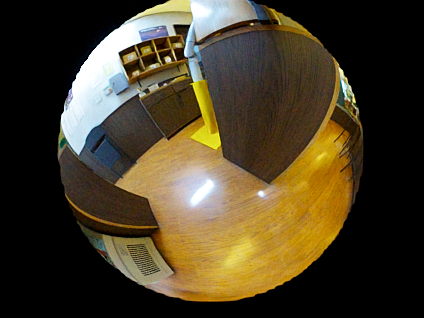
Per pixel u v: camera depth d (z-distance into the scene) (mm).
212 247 342
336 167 294
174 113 1163
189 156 953
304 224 236
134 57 409
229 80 265
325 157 438
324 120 106
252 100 266
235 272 172
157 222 502
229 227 422
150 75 809
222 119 464
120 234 186
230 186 624
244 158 574
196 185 695
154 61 709
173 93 1001
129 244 178
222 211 509
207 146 994
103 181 292
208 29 114
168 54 737
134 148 1105
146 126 1138
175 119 1222
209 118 922
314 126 145
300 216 293
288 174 534
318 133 141
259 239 312
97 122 504
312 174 433
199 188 670
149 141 1277
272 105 224
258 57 141
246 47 134
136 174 959
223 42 152
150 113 903
